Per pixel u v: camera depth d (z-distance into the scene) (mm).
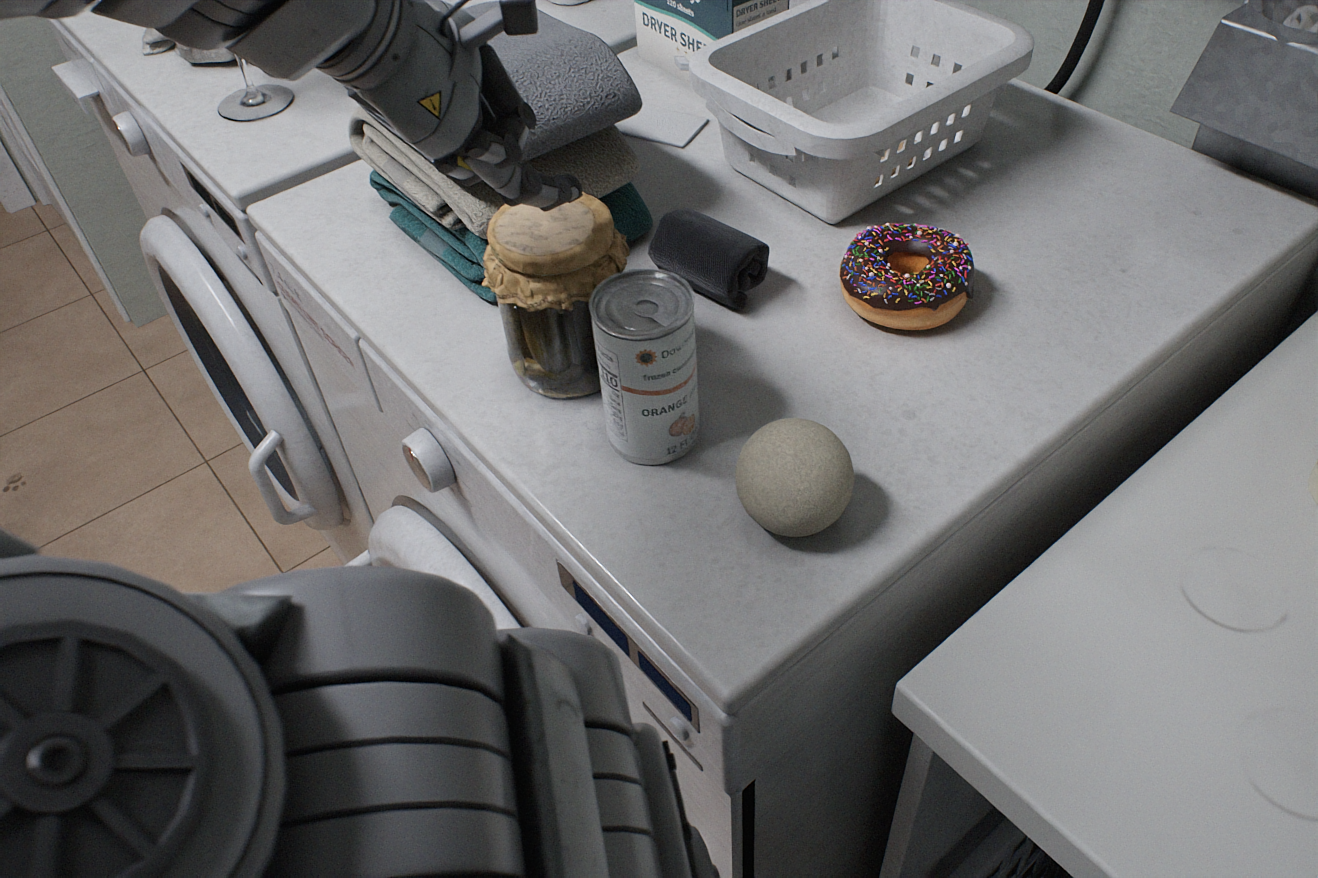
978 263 845
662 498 678
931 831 866
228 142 1042
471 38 541
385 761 228
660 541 652
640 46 1130
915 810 785
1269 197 895
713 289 794
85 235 2223
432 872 221
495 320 819
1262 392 815
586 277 675
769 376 758
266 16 477
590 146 827
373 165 881
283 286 981
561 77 777
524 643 293
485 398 754
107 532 1951
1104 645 659
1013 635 667
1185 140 1004
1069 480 779
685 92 1077
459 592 269
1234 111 843
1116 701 630
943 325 791
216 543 1921
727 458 701
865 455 698
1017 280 827
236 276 1199
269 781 202
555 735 279
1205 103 859
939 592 714
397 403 842
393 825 221
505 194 606
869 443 706
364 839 217
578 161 819
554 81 774
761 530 655
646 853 303
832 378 754
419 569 933
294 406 1285
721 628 604
